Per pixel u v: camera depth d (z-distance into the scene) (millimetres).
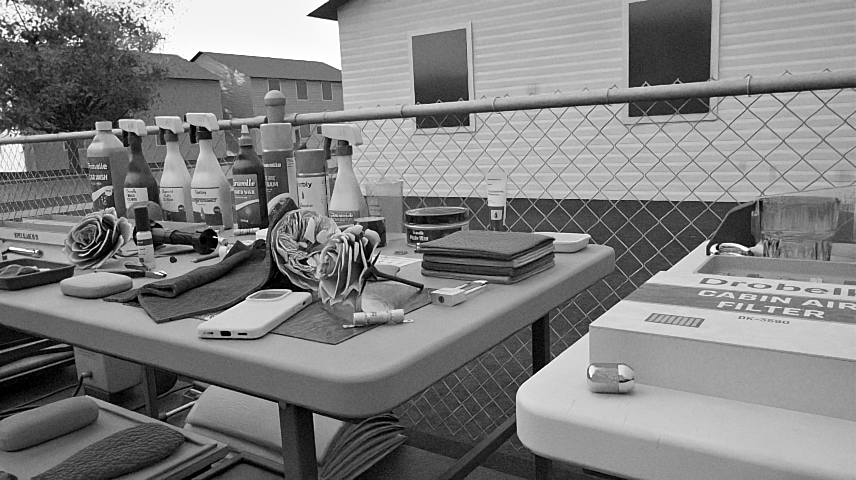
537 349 1126
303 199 1309
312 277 833
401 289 829
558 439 460
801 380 433
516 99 1644
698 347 468
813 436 403
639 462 428
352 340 638
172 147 1563
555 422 459
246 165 1405
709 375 467
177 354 675
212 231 1184
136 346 718
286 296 773
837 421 421
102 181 1707
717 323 500
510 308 742
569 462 460
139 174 1626
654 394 476
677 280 640
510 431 1034
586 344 592
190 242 1180
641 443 425
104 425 1499
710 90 1385
